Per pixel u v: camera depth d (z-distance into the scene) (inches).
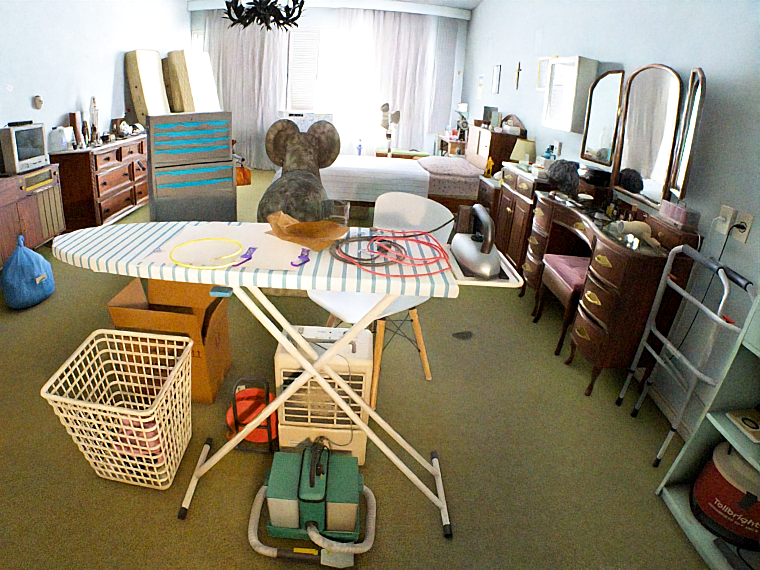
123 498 48.28
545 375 82.63
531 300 114.90
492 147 152.87
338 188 157.59
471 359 86.91
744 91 52.41
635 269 65.25
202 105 213.67
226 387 73.12
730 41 54.42
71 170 128.95
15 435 53.61
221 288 35.22
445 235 68.42
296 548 44.03
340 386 48.93
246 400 57.57
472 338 94.64
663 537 45.87
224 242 40.13
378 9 227.91
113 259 34.78
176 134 108.50
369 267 36.81
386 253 40.23
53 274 108.23
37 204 105.09
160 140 106.75
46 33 113.02
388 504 53.38
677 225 64.65
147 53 175.43
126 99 176.81
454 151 211.19
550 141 131.53
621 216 88.29
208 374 66.27
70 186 131.30
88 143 143.35
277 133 114.01
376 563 44.88
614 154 93.98
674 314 69.16
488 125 174.79
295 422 53.97
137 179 164.30
